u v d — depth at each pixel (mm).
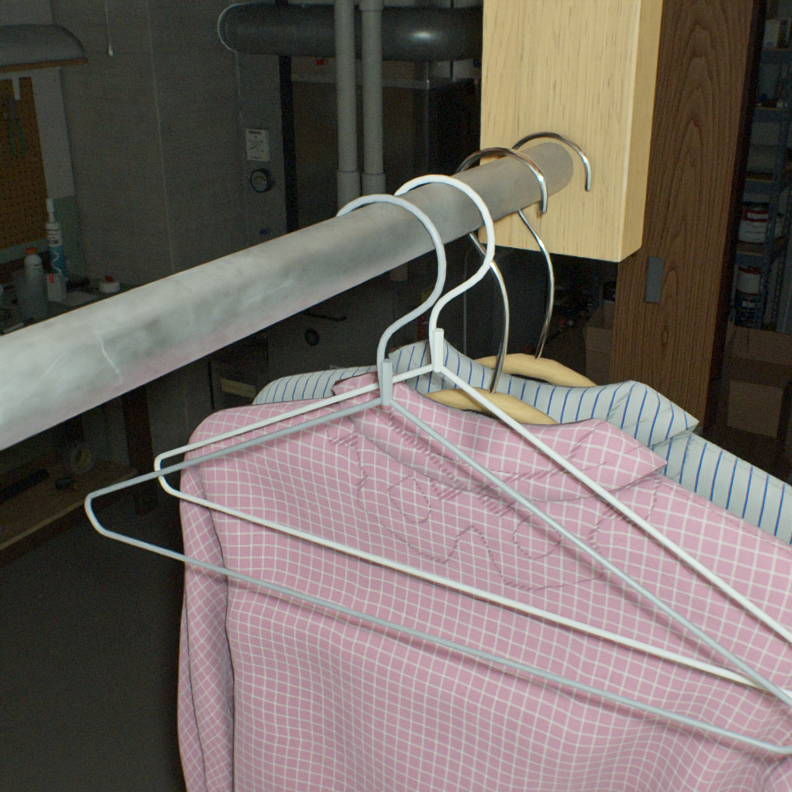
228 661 758
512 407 558
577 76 550
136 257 3738
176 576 3472
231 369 3830
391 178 3434
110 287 3536
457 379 497
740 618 527
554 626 595
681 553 465
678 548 466
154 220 3631
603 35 535
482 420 562
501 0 557
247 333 349
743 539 517
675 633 553
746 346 4202
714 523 522
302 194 3640
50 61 3246
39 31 3230
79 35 3516
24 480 3619
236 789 767
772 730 547
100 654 3081
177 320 313
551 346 5532
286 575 685
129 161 3596
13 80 3437
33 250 3532
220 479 673
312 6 3251
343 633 661
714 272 3516
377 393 593
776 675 517
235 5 3418
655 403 577
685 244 3534
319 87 3456
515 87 569
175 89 3507
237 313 336
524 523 567
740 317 5476
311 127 3526
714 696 546
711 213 3454
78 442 3713
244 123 3725
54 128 3654
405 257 429
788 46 4729
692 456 577
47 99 3604
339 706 690
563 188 575
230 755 770
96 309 298
